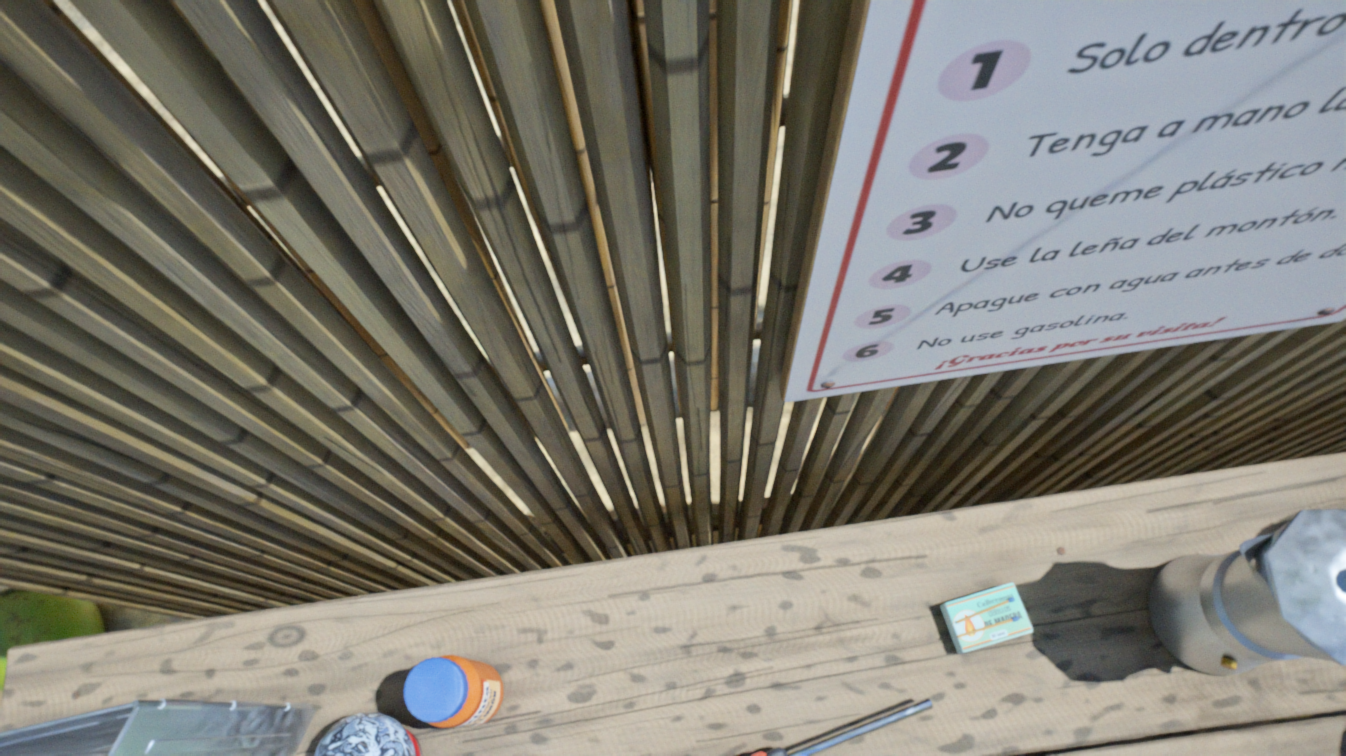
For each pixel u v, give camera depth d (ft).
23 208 1.019
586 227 1.259
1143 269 1.441
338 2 0.827
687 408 1.997
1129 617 2.337
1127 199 1.214
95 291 1.252
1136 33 0.893
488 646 2.397
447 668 2.029
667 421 2.038
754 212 1.248
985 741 2.255
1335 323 2.037
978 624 2.296
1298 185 1.244
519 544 3.147
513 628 2.410
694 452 2.302
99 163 1.000
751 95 1.010
